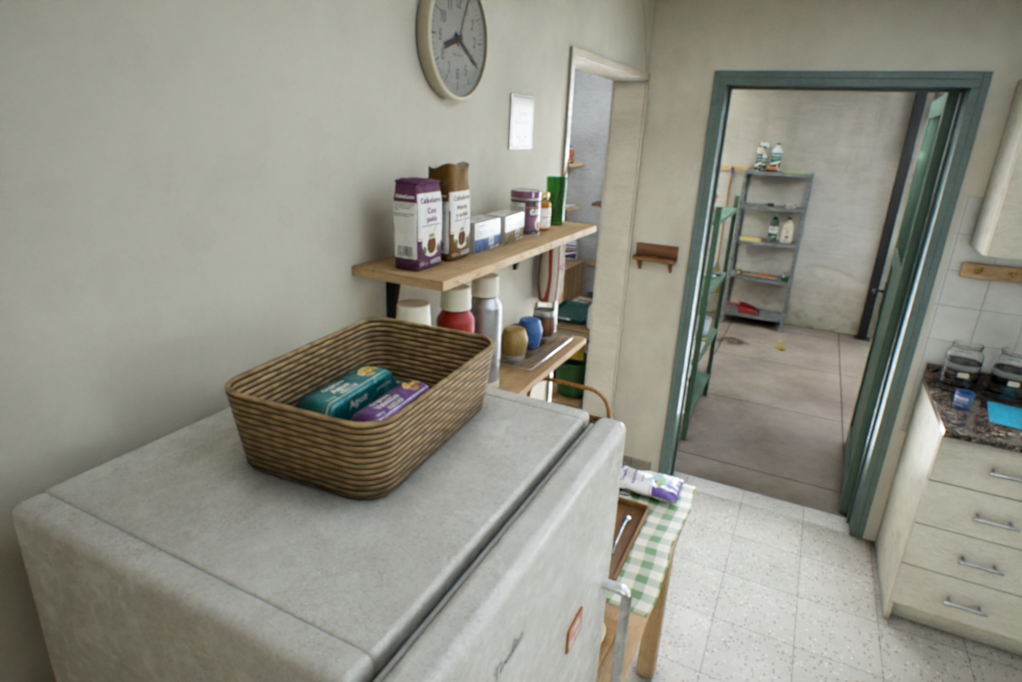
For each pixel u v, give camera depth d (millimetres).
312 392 838
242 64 924
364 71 1161
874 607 2550
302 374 873
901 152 5514
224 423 876
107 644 657
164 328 889
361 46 1142
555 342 1952
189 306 919
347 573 599
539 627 709
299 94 1032
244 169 962
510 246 1496
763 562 2789
